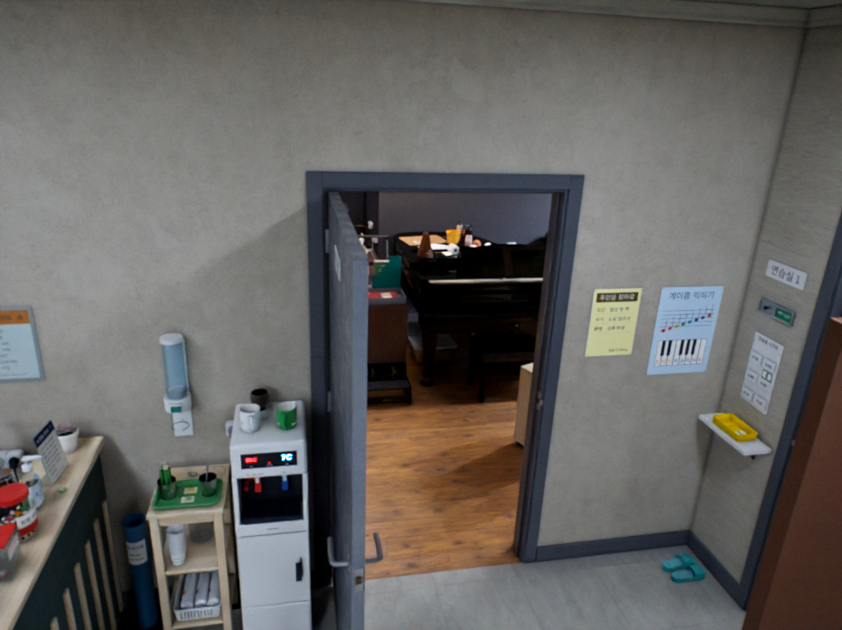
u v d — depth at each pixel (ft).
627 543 11.830
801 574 5.112
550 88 8.611
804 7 8.711
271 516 8.613
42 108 7.511
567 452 10.852
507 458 14.710
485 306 16.779
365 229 25.104
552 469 10.917
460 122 8.533
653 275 9.958
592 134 8.955
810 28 8.948
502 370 16.949
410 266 17.874
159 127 7.830
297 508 8.796
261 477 8.827
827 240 8.779
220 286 8.673
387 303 17.144
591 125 8.906
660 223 9.661
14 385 8.593
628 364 10.460
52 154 7.702
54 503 7.512
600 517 11.522
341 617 8.607
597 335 10.126
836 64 8.545
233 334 8.948
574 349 10.151
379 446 14.971
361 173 8.473
